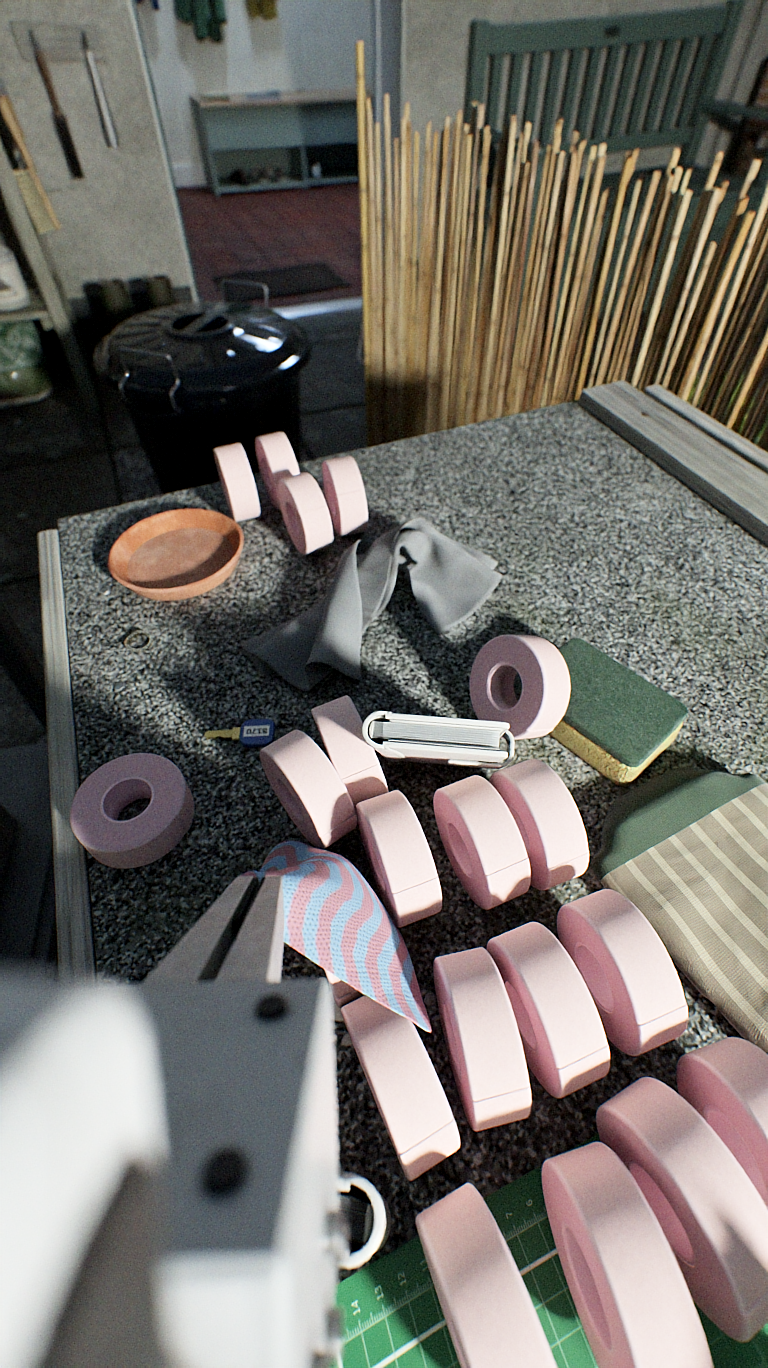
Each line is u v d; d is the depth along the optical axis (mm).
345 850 386
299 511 527
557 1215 251
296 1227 85
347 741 358
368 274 1316
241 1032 118
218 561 568
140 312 2503
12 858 885
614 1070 306
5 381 2184
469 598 523
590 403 737
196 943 184
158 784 391
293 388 1436
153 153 2204
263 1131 96
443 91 2391
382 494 640
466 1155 287
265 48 4264
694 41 2613
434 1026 321
